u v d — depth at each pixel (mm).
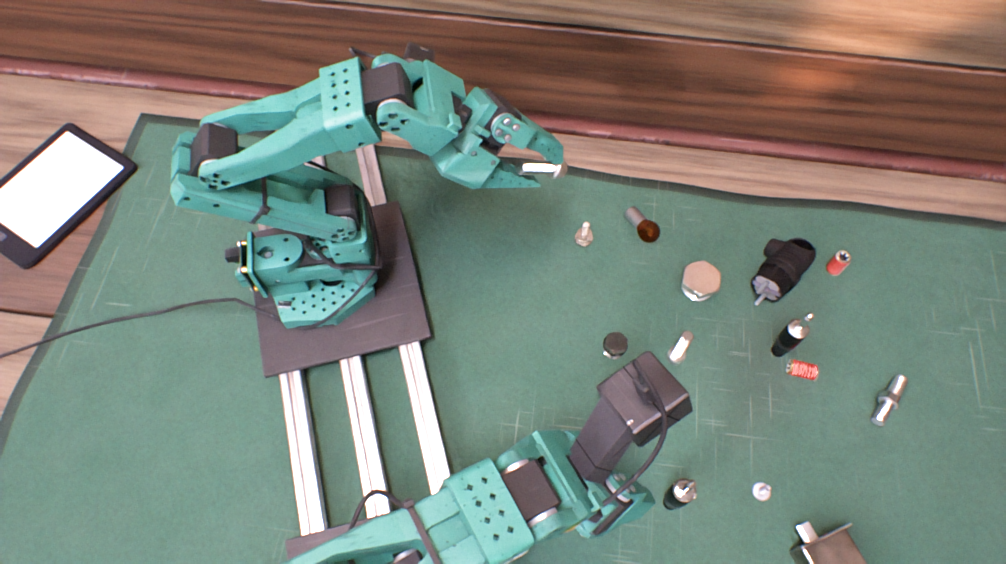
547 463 443
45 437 672
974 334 721
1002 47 655
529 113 839
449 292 740
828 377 701
